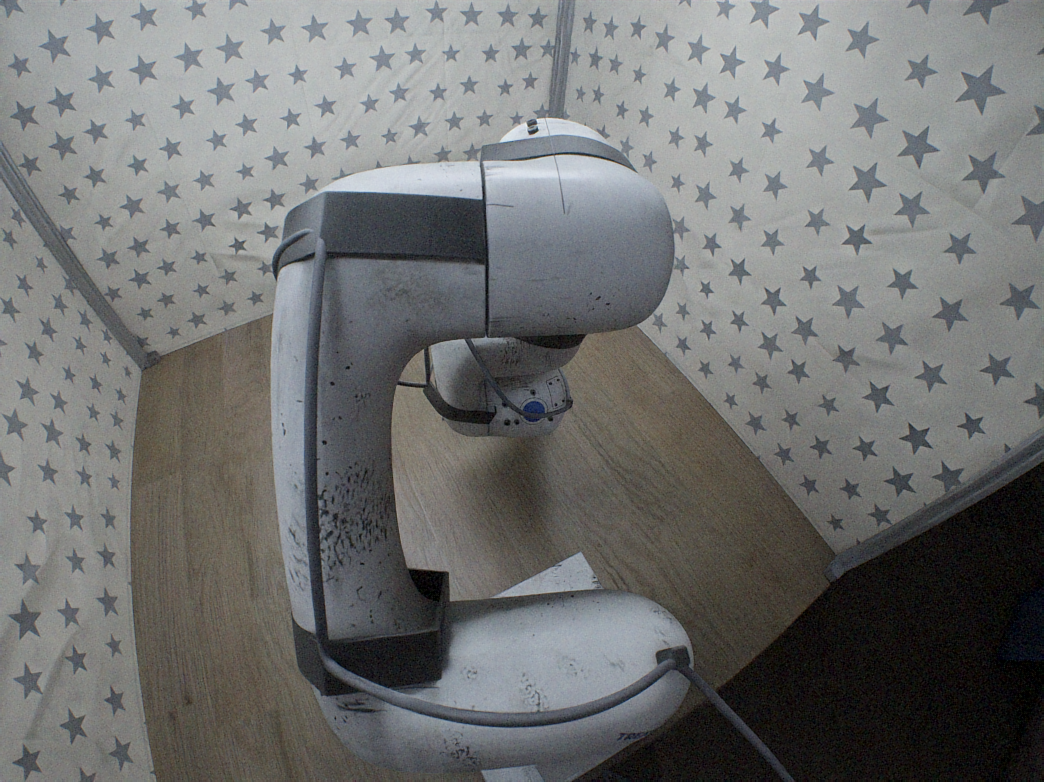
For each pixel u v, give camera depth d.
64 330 0.402
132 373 0.564
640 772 0.864
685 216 0.523
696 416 0.601
